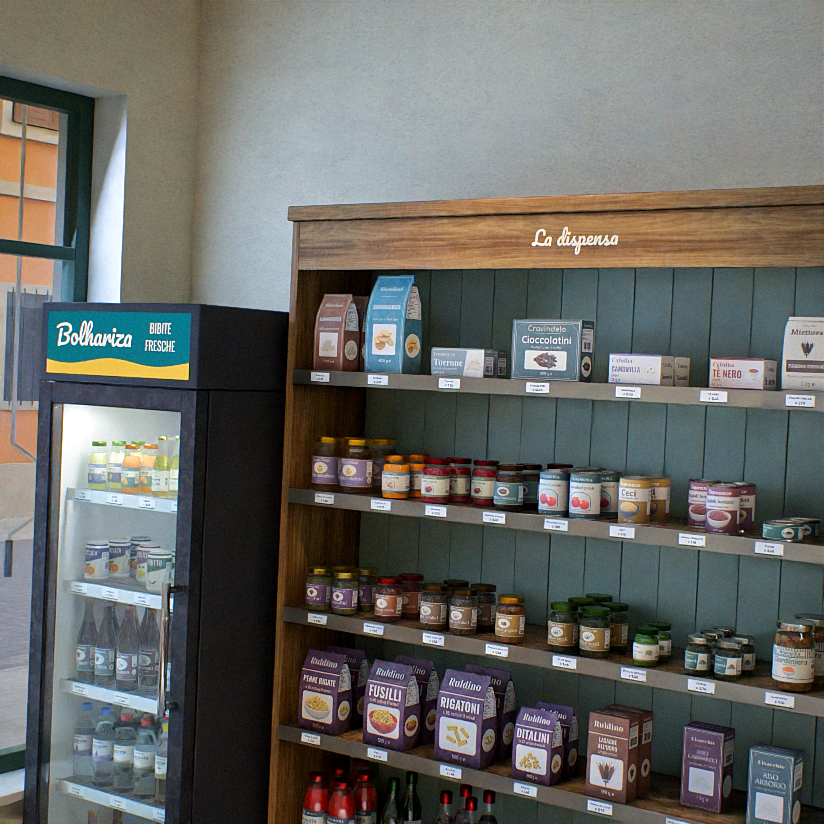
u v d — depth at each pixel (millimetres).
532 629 3674
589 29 3691
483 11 3878
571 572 3696
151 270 4364
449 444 3917
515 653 3412
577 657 3315
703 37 3509
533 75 3787
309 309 3857
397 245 3619
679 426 3522
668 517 3360
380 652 4050
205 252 4471
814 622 3134
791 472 3358
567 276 3706
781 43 3394
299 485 3861
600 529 3282
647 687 3571
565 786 3390
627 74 3628
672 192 3167
